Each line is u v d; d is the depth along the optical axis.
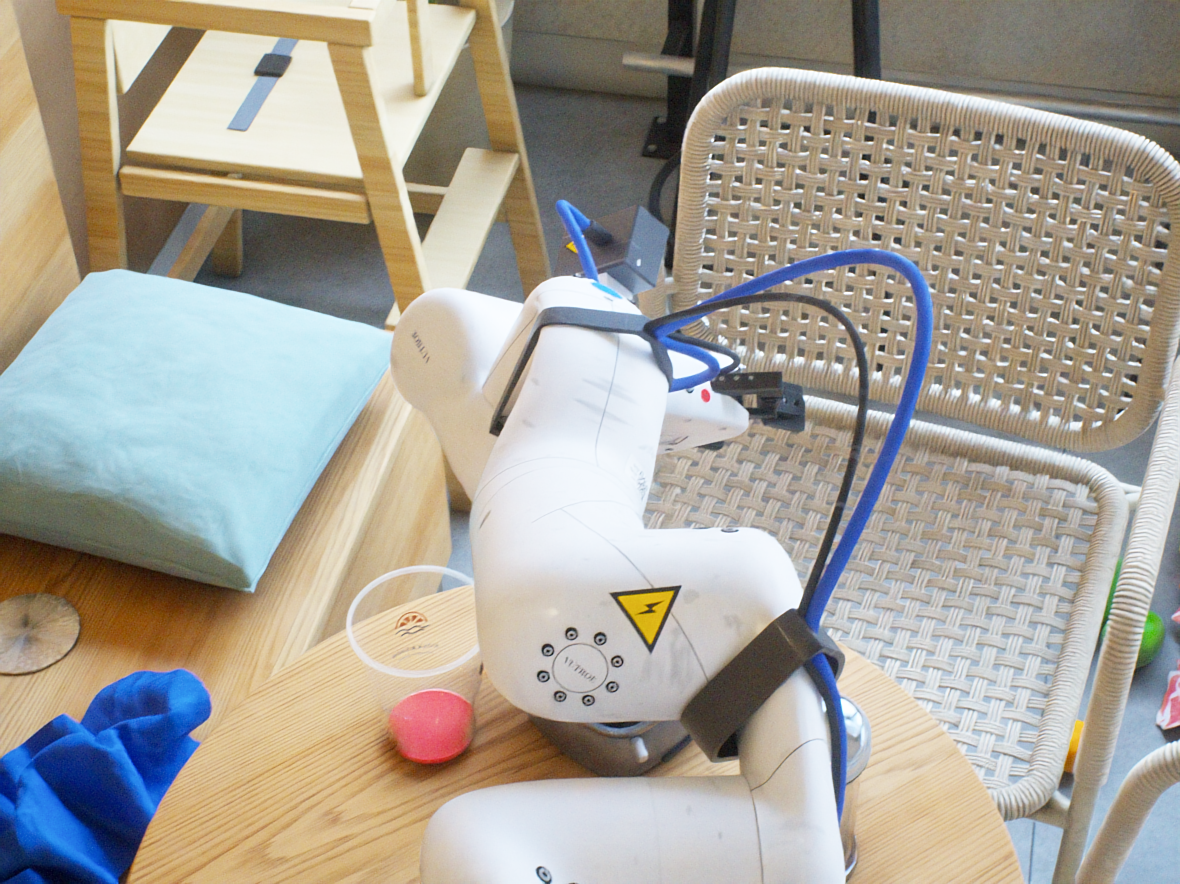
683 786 0.835
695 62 2.733
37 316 2.222
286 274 3.029
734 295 1.002
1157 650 2.392
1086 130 1.851
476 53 2.655
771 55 3.250
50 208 2.218
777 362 2.096
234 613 1.950
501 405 1.078
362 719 1.447
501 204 2.687
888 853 1.351
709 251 3.043
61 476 1.938
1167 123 2.853
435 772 1.411
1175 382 1.806
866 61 2.488
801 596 0.880
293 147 2.386
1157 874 2.212
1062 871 1.786
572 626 0.852
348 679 1.475
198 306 2.087
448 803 0.833
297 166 2.357
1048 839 2.250
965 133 1.910
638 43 3.288
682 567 0.864
